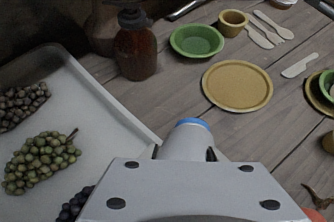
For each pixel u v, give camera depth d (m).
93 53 0.450
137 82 0.443
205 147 0.218
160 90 0.446
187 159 0.186
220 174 0.107
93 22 0.373
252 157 0.421
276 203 0.082
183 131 0.237
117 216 0.065
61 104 0.382
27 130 0.343
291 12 0.643
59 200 0.304
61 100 0.385
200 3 0.546
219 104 0.445
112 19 0.380
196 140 0.222
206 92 0.451
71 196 0.313
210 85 0.468
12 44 0.371
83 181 0.330
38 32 0.402
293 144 0.451
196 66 0.489
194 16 0.557
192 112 0.439
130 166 0.101
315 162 0.442
